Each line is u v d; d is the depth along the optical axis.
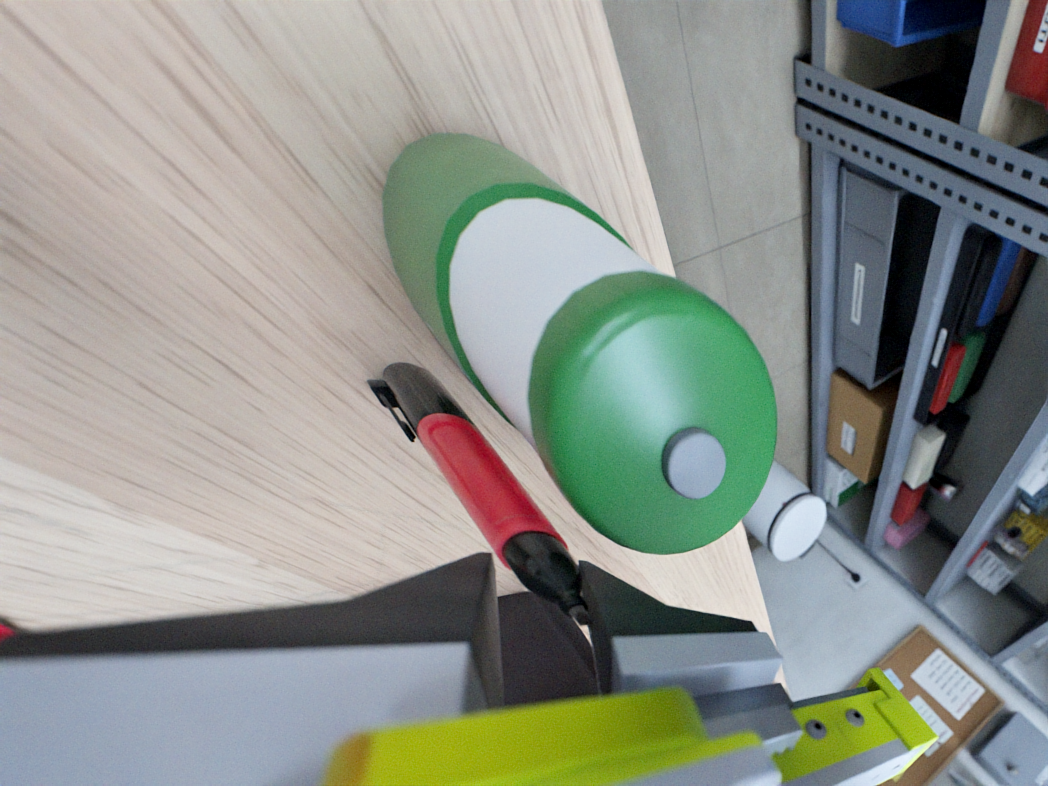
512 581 0.197
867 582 1.619
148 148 0.075
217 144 0.079
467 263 0.083
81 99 0.069
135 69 0.070
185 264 0.086
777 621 1.537
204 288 0.089
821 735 0.085
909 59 0.738
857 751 0.088
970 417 1.163
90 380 0.088
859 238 0.852
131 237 0.080
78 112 0.070
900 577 1.606
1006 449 1.225
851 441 1.317
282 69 0.078
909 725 0.102
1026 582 1.518
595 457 0.082
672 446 0.090
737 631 0.091
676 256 0.783
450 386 0.129
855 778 0.082
